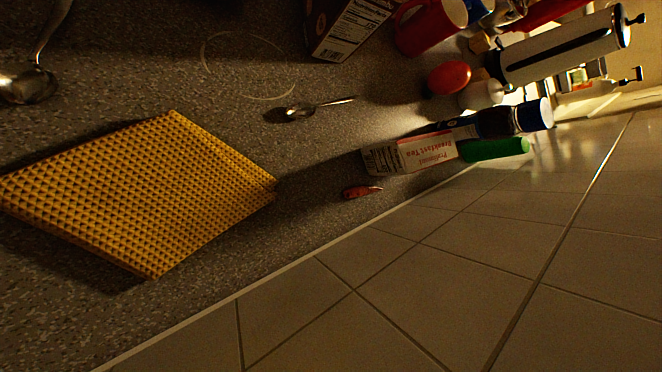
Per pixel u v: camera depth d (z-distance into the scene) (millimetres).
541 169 354
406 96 385
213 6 226
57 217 153
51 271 158
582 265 146
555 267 150
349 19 217
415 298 156
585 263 147
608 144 391
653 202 193
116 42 184
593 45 423
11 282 149
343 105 309
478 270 167
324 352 132
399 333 132
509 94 637
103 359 170
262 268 237
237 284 223
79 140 170
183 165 195
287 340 148
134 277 182
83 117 171
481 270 166
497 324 122
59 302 159
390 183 351
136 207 176
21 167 154
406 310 147
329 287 194
